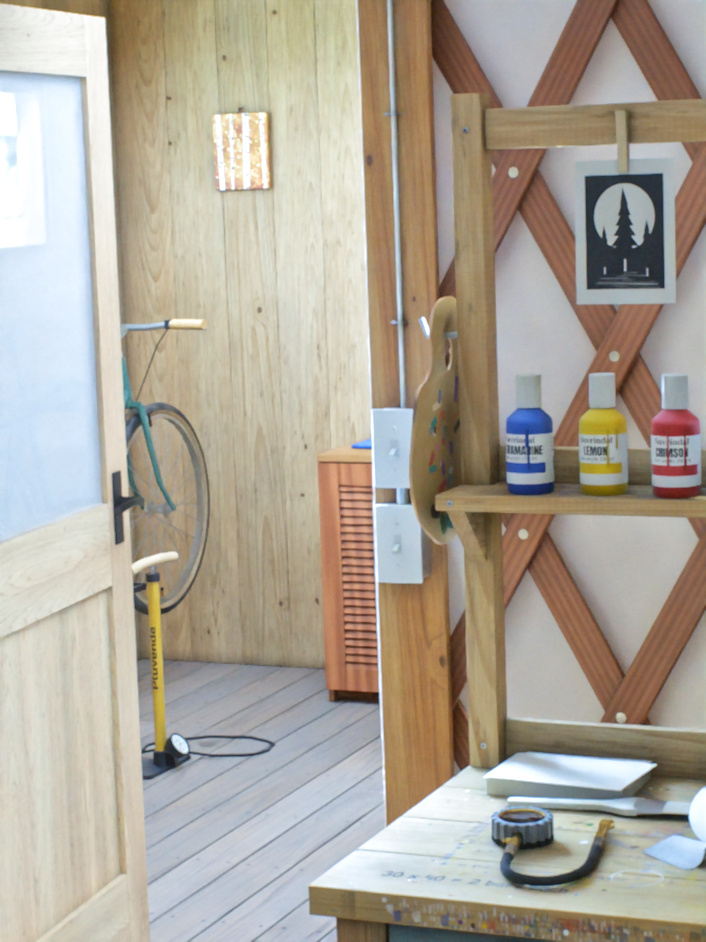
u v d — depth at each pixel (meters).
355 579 7.066
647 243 2.724
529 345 3.280
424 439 2.791
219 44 7.500
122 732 4.648
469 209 2.806
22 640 4.222
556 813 2.686
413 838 2.606
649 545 3.221
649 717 3.257
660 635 3.189
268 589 7.701
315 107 7.396
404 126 3.234
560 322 3.251
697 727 3.218
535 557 3.286
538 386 2.740
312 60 7.377
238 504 7.702
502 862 2.454
